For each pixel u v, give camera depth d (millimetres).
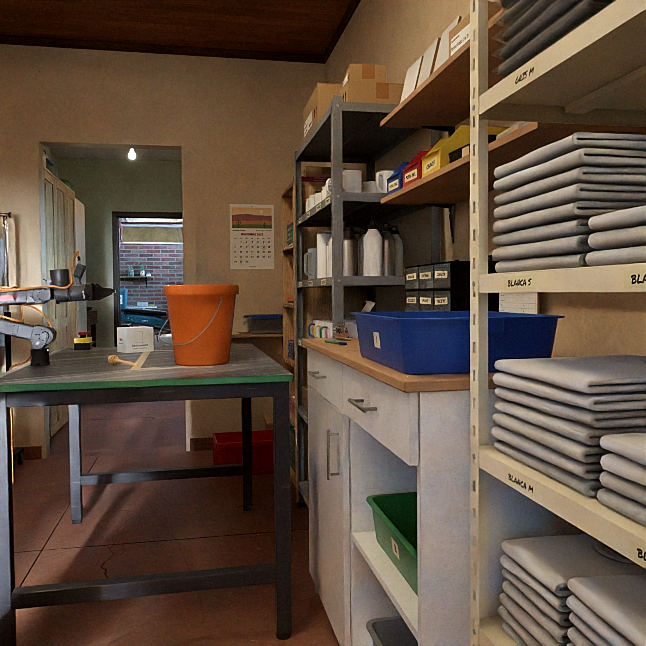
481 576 1182
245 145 4370
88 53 4160
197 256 4332
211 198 4338
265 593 2276
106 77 4185
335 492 1827
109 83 4190
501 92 1038
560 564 1031
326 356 1924
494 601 1223
